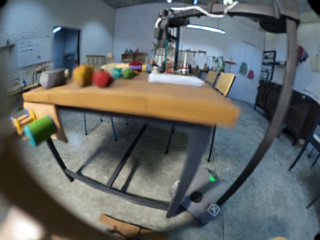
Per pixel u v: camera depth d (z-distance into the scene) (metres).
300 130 0.995
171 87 0.289
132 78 0.404
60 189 0.610
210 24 2.713
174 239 0.441
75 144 1.108
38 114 0.311
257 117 2.274
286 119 1.422
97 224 0.472
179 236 0.457
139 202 0.528
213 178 0.676
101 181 0.771
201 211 0.490
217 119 0.197
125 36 3.508
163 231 0.490
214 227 0.482
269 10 0.117
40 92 0.278
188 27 2.964
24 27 0.563
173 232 0.483
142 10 2.878
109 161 0.968
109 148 1.123
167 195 0.723
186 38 3.185
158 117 0.261
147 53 3.721
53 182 0.638
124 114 0.277
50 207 0.055
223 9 0.249
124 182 0.795
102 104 0.236
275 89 1.775
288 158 0.929
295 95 1.123
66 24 1.535
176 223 0.536
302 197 0.350
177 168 0.955
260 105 2.452
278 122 0.234
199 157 0.285
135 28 3.298
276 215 0.383
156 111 0.217
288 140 1.347
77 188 0.666
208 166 0.973
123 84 0.302
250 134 1.515
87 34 2.360
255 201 0.577
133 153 1.092
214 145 1.259
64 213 0.070
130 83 0.319
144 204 0.522
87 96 0.235
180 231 0.487
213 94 0.265
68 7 1.257
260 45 2.469
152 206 0.515
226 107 0.183
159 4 2.664
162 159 1.046
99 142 1.191
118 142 1.224
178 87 0.298
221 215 0.550
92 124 1.525
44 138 0.253
